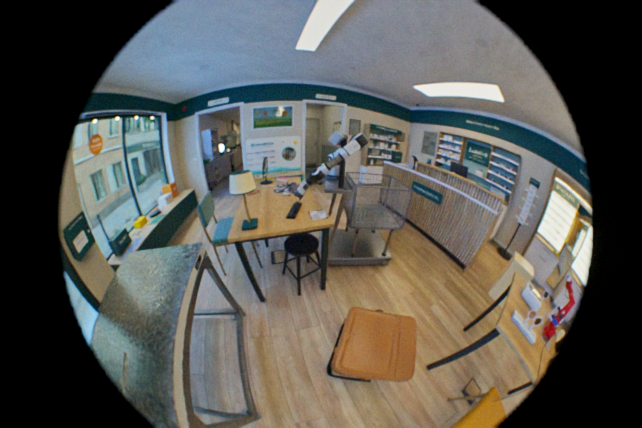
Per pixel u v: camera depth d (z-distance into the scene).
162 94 0.969
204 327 0.811
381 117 3.471
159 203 1.691
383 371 0.425
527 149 0.812
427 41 0.560
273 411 0.385
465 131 2.190
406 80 1.793
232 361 0.647
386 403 0.438
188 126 2.044
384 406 0.419
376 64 1.489
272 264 1.573
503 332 0.206
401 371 0.403
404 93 2.492
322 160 5.824
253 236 0.797
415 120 3.542
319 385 0.604
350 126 3.394
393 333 0.593
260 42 0.862
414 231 2.246
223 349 0.708
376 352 0.513
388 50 1.016
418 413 0.288
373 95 3.051
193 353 0.571
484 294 1.035
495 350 0.418
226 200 3.059
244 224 0.836
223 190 3.682
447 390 0.363
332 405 0.469
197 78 1.170
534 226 0.946
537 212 0.858
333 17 0.521
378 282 1.414
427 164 1.802
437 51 0.652
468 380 0.341
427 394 0.406
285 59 1.440
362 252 1.587
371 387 0.571
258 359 0.718
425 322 0.967
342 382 0.624
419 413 0.285
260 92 2.330
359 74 1.995
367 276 1.486
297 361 0.755
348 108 3.124
